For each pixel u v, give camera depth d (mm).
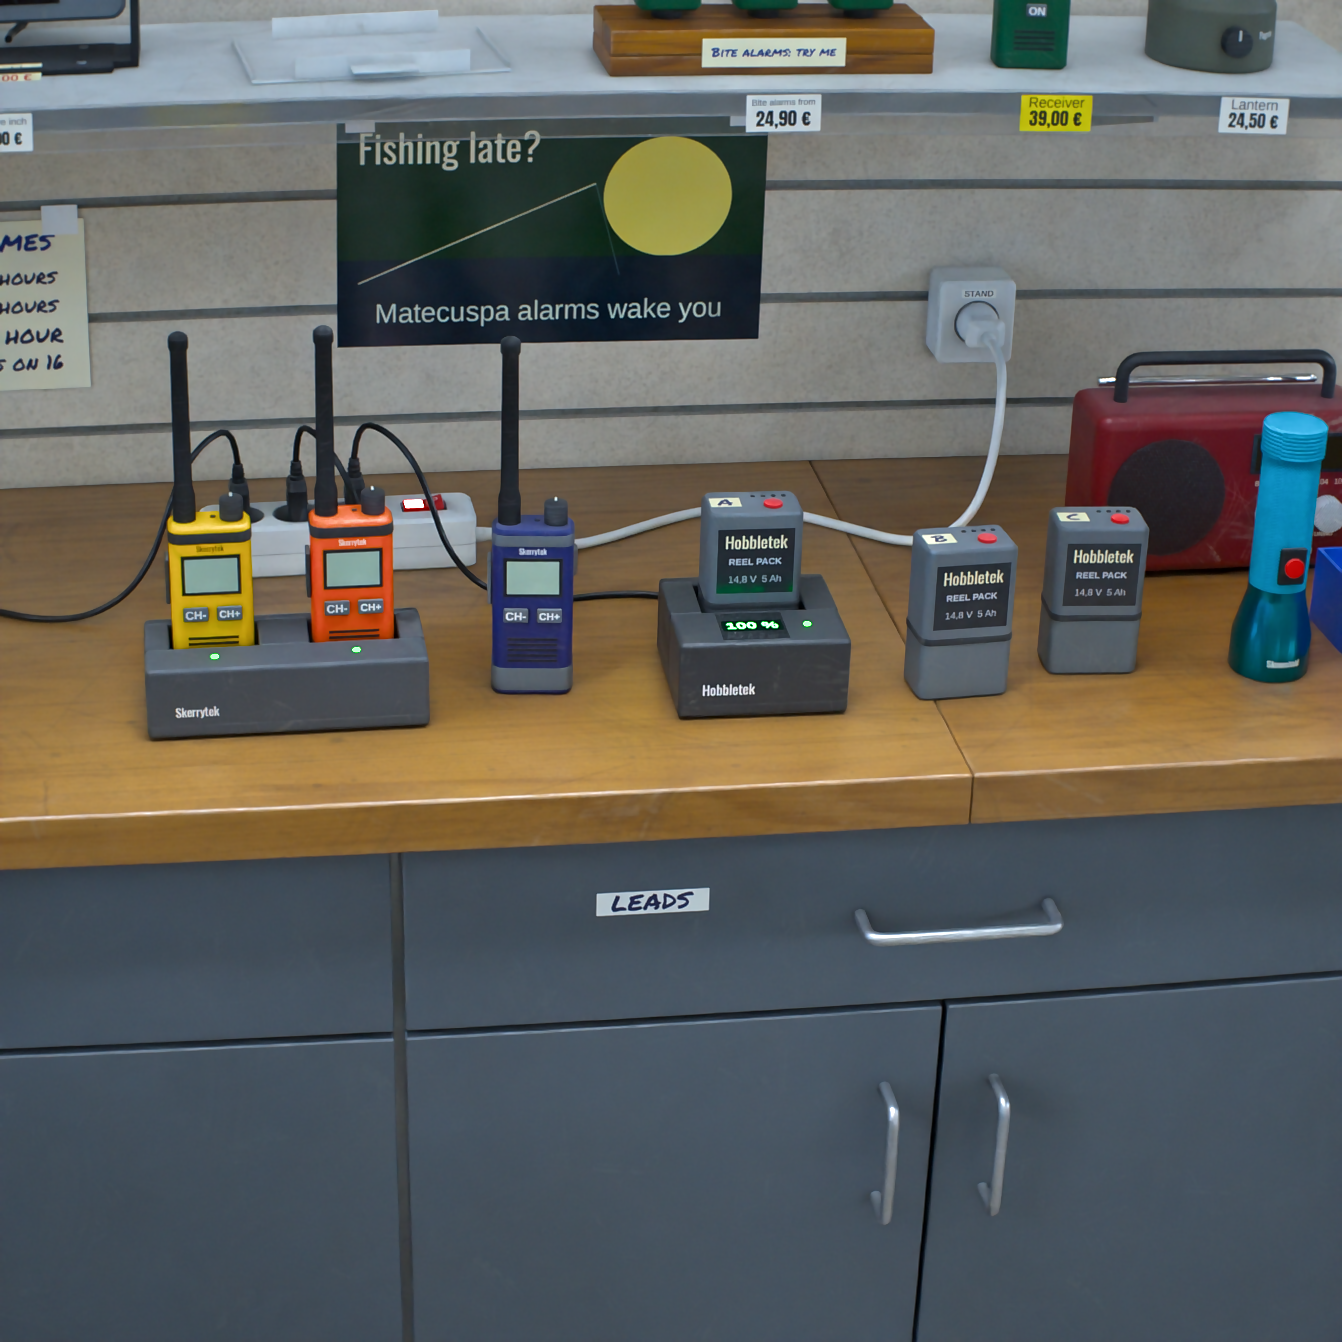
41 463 2426
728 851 2034
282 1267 2132
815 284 2466
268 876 1987
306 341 2417
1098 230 2484
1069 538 2112
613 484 2474
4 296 2355
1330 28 2433
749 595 2104
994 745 2055
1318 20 2429
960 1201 2203
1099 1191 2220
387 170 2363
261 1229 2114
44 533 2347
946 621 2088
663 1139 2133
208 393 2423
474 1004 2057
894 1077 2141
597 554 2338
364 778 1982
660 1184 2151
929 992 2113
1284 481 2100
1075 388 2546
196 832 1939
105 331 2385
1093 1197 2222
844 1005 2107
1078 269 2497
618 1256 2175
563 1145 2122
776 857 2043
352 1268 2142
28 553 2310
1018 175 2451
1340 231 2518
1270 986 2161
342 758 2007
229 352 2410
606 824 1985
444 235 2395
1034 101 2147
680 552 2347
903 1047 2131
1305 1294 2304
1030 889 2088
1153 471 2284
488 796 1964
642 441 2504
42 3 2103
